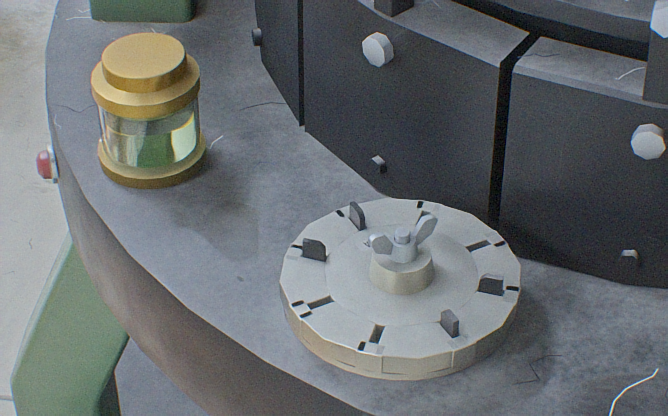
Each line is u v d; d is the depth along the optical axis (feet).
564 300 2.603
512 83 2.470
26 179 10.184
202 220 2.776
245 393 2.585
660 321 2.559
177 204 2.813
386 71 2.653
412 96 2.641
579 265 2.644
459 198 2.696
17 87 11.084
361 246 2.534
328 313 2.404
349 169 2.900
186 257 2.692
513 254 2.521
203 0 3.408
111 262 2.816
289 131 3.000
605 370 2.464
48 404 4.175
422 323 2.386
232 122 3.024
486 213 2.668
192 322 2.596
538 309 2.584
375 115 2.739
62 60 3.210
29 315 9.095
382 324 2.384
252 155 2.936
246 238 2.735
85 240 2.952
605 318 2.566
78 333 3.981
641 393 2.421
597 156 2.485
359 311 2.408
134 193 2.839
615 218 2.547
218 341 2.563
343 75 2.780
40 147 10.479
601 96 2.410
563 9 2.388
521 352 2.500
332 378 2.452
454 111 2.590
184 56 2.756
